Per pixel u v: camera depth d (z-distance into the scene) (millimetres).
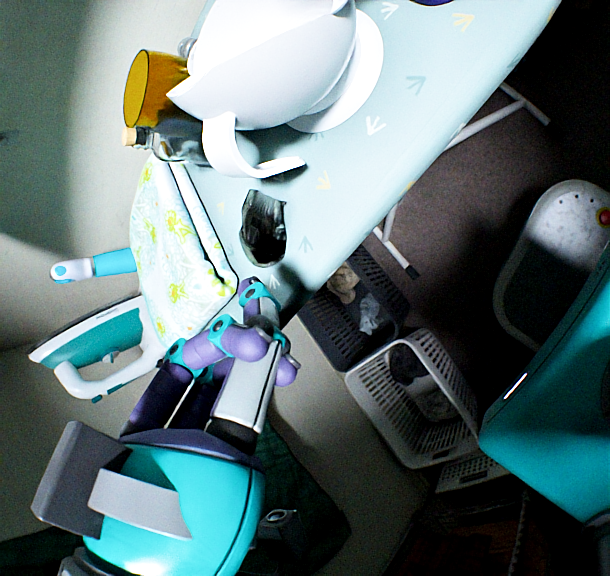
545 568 362
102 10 196
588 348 169
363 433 935
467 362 908
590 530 146
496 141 707
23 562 217
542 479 199
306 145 193
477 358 881
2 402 421
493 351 838
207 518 57
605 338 157
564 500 178
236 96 108
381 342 941
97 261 399
